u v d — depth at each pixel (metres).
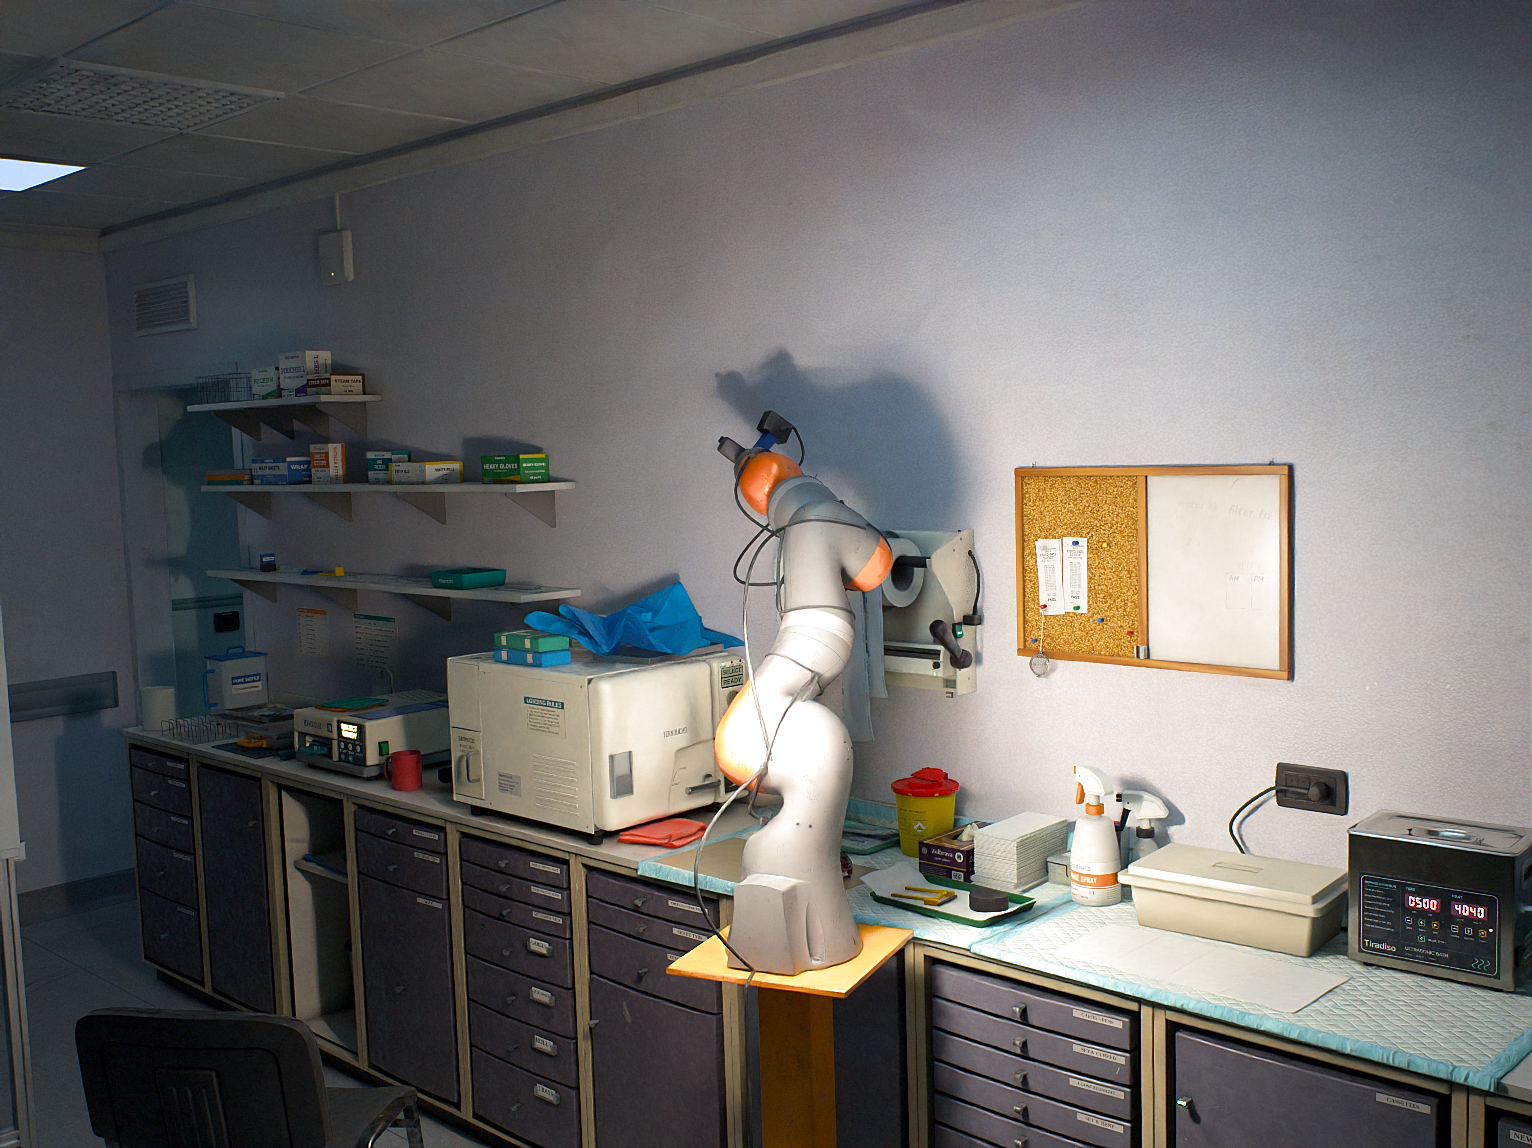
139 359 6.046
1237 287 2.841
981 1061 2.754
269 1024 2.750
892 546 3.262
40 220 5.884
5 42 3.371
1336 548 2.756
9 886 3.623
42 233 5.973
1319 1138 2.314
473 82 3.878
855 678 3.290
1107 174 3.007
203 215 5.502
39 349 6.017
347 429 5.029
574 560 4.270
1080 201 3.054
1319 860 2.833
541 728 3.568
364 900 4.209
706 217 3.787
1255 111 2.786
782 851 2.567
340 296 4.984
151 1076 2.811
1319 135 2.709
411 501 4.588
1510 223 2.504
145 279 5.946
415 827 3.988
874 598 3.254
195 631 6.534
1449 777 2.654
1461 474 2.594
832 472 3.576
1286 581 2.809
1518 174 2.489
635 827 3.579
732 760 2.593
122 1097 2.851
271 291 5.287
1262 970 2.560
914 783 3.313
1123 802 3.013
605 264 4.065
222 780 4.720
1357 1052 2.249
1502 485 2.550
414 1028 4.078
